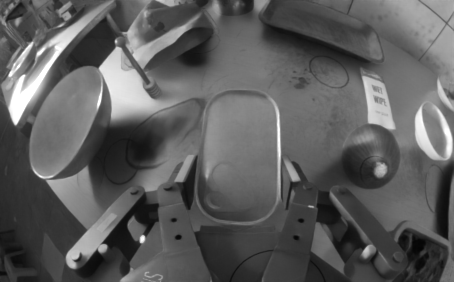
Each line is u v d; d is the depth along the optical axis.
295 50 0.268
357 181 0.149
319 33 0.281
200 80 0.255
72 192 0.204
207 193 0.117
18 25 0.816
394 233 0.120
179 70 0.266
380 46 0.239
